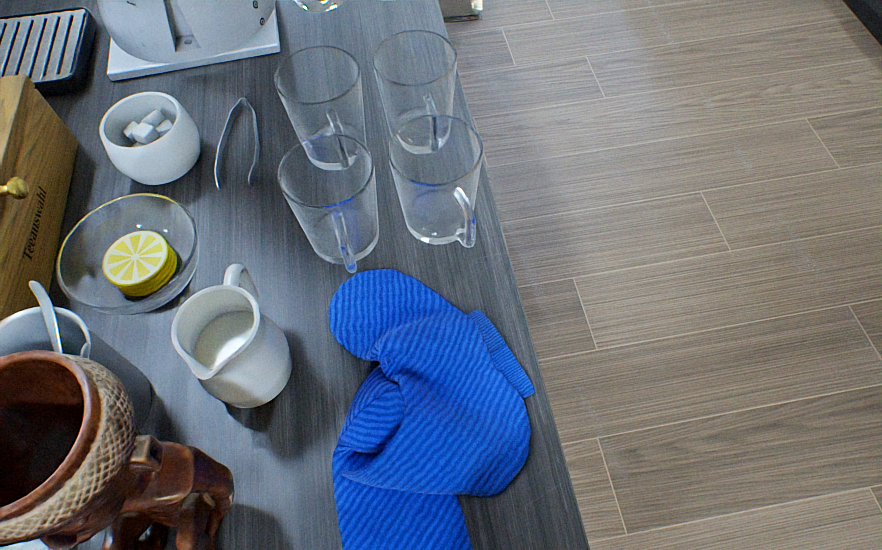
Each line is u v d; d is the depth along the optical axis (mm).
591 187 1512
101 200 573
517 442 431
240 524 417
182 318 407
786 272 1366
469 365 460
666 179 1518
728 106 1644
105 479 259
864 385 1222
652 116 1633
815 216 1444
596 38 1809
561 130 1617
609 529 1098
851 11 1835
